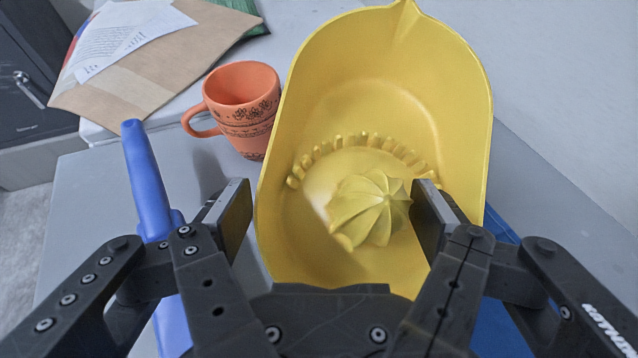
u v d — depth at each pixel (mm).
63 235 284
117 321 84
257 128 293
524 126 445
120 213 301
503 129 398
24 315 992
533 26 388
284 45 520
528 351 233
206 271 69
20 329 61
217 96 315
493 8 432
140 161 251
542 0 369
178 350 177
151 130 409
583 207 322
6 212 1232
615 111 335
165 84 425
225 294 63
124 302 88
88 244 279
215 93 311
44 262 267
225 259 73
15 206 1251
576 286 71
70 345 62
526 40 402
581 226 307
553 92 391
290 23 573
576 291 70
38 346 58
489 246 85
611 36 318
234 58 489
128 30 491
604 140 354
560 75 377
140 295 88
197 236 89
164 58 451
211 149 360
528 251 83
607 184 366
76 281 73
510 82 443
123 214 300
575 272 75
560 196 330
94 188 319
